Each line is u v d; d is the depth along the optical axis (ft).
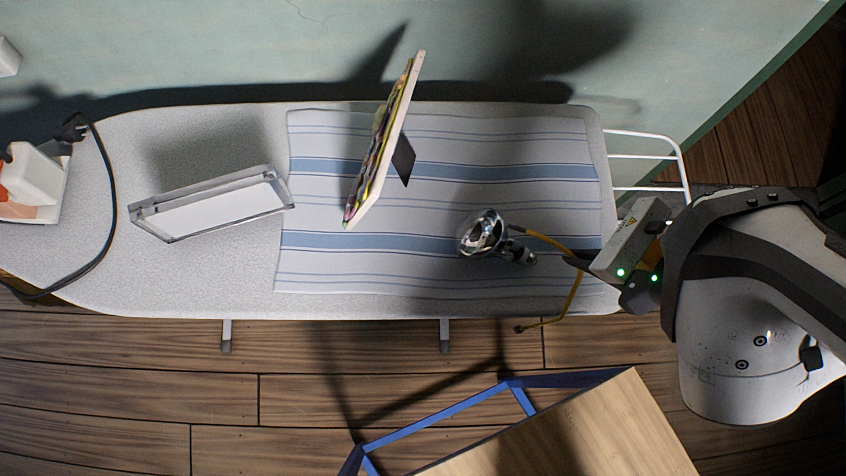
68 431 4.710
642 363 5.215
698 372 1.066
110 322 5.079
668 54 2.635
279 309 2.342
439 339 5.183
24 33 2.197
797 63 6.506
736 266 0.892
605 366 5.195
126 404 4.842
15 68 2.334
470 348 5.169
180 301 2.331
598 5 2.270
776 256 0.821
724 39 2.450
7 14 2.019
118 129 2.575
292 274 2.388
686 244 0.976
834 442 4.930
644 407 2.251
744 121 6.110
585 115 2.697
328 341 5.134
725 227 0.931
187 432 4.801
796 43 2.404
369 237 2.454
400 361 5.106
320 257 2.417
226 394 4.934
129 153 2.537
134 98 2.968
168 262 2.381
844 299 0.672
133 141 2.557
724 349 0.991
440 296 2.385
